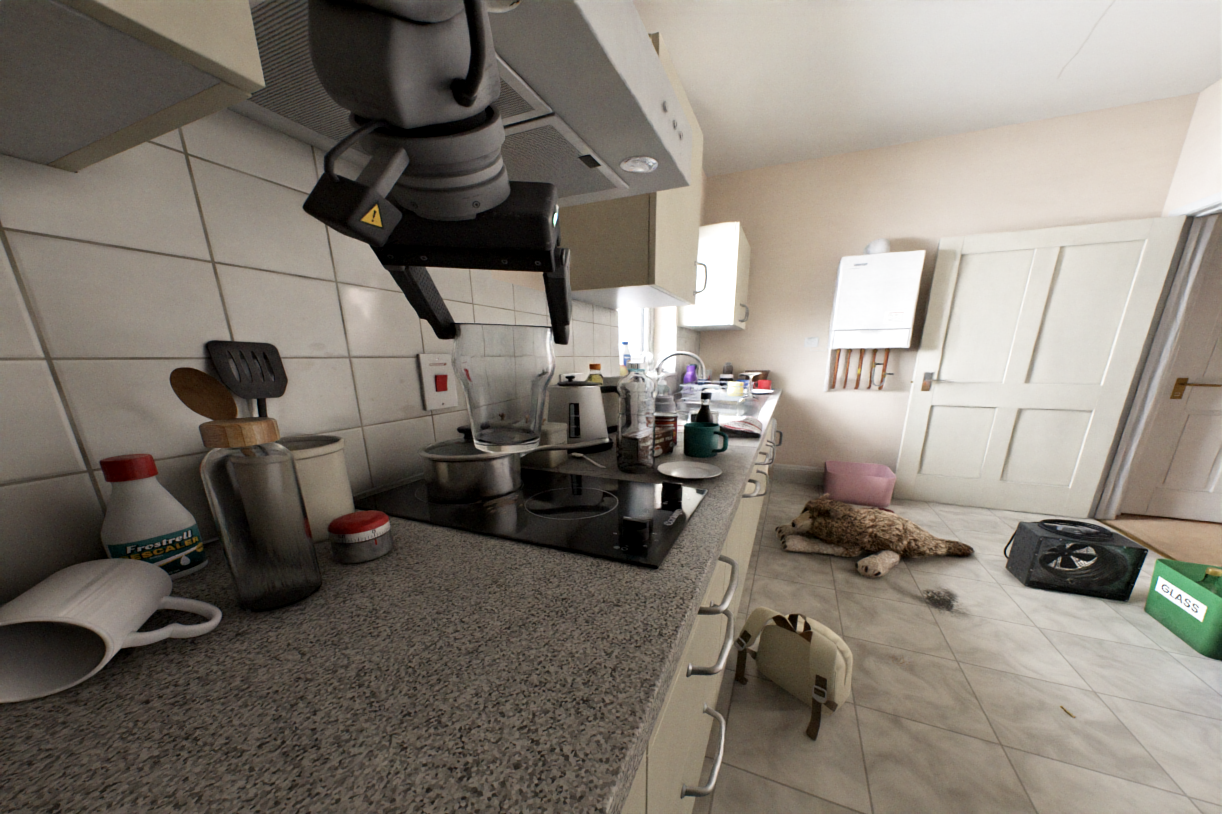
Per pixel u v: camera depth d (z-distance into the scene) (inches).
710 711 29.25
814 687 38.73
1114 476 89.83
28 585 16.01
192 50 9.84
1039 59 67.36
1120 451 88.45
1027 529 66.74
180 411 19.51
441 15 6.00
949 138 90.60
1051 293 85.93
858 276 94.06
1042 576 65.09
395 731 10.25
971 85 73.76
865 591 64.96
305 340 24.16
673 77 40.95
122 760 9.55
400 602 15.65
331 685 11.70
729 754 38.52
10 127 12.97
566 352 51.73
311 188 23.66
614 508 24.72
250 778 9.12
